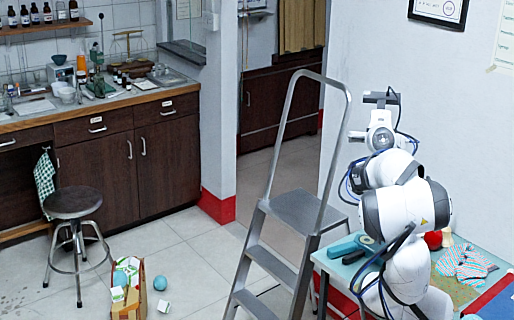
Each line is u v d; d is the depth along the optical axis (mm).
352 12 2350
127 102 3208
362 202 1283
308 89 4860
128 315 2481
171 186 3631
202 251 3423
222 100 3360
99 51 3232
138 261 2733
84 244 3438
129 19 3693
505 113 1886
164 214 3768
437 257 2010
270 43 4550
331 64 2520
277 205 2314
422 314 1428
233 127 3485
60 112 2977
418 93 2162
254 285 3140
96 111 3101
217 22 3188
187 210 3859
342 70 2471
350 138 1824
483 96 1939
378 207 1257
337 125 2573
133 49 3780
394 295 1370
